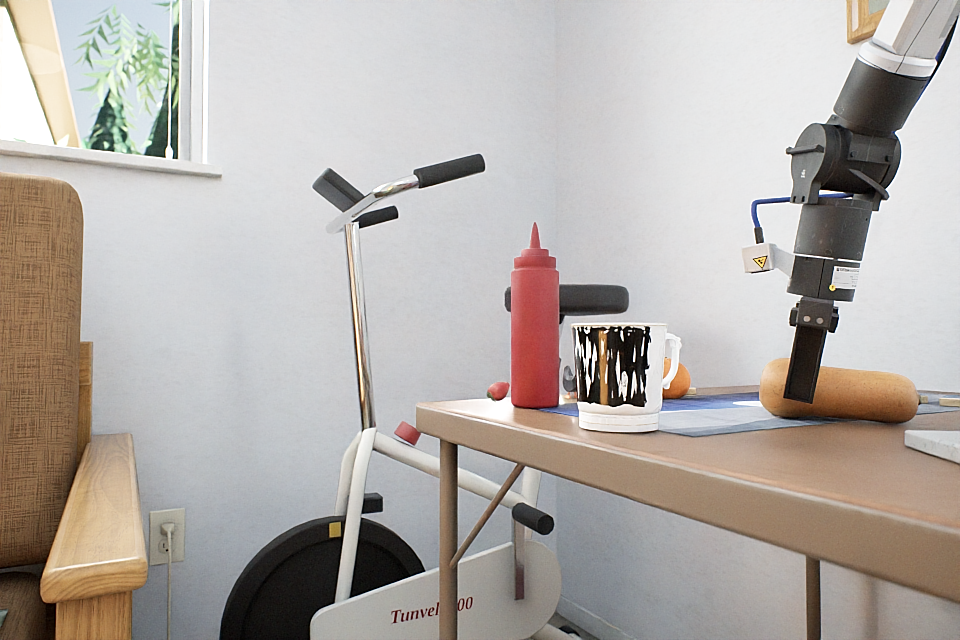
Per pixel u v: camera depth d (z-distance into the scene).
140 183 1.396
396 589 1.172
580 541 1.794
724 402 0.788
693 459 0.425
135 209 1.390
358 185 1.629
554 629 1.369
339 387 1.595
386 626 1.163
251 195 1.505
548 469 0.543
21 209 1.056
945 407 0.734
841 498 0.328
